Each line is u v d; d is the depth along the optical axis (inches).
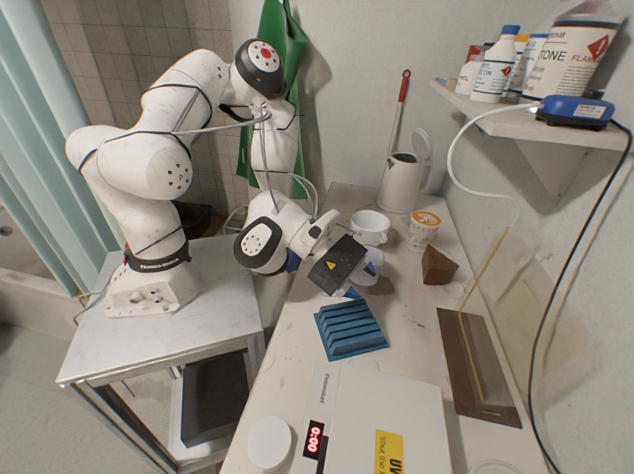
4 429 42.89
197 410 38.50
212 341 22.25
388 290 27.41
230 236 34.05
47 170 28.09
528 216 22.90
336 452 14.40
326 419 16.22
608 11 14.61
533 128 14.62
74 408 46.07
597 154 16.92
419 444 14.87
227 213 64.36
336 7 38.22
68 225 31.12
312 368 20.47
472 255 32.25
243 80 22.12
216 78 21.65
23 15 19.61
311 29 40.35
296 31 37.82
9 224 63.82
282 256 24.07
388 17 37.64
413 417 15.97
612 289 14.54
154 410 46.62
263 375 19.84
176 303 24.67
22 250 65.89
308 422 16.04
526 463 16.21
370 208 40.92
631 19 15.84
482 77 20.04
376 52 40.29
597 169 16.75
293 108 25.00
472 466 16.00
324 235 21.78
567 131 14.37
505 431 17.59
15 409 45.31
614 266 14.64
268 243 20.88
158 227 20.85
